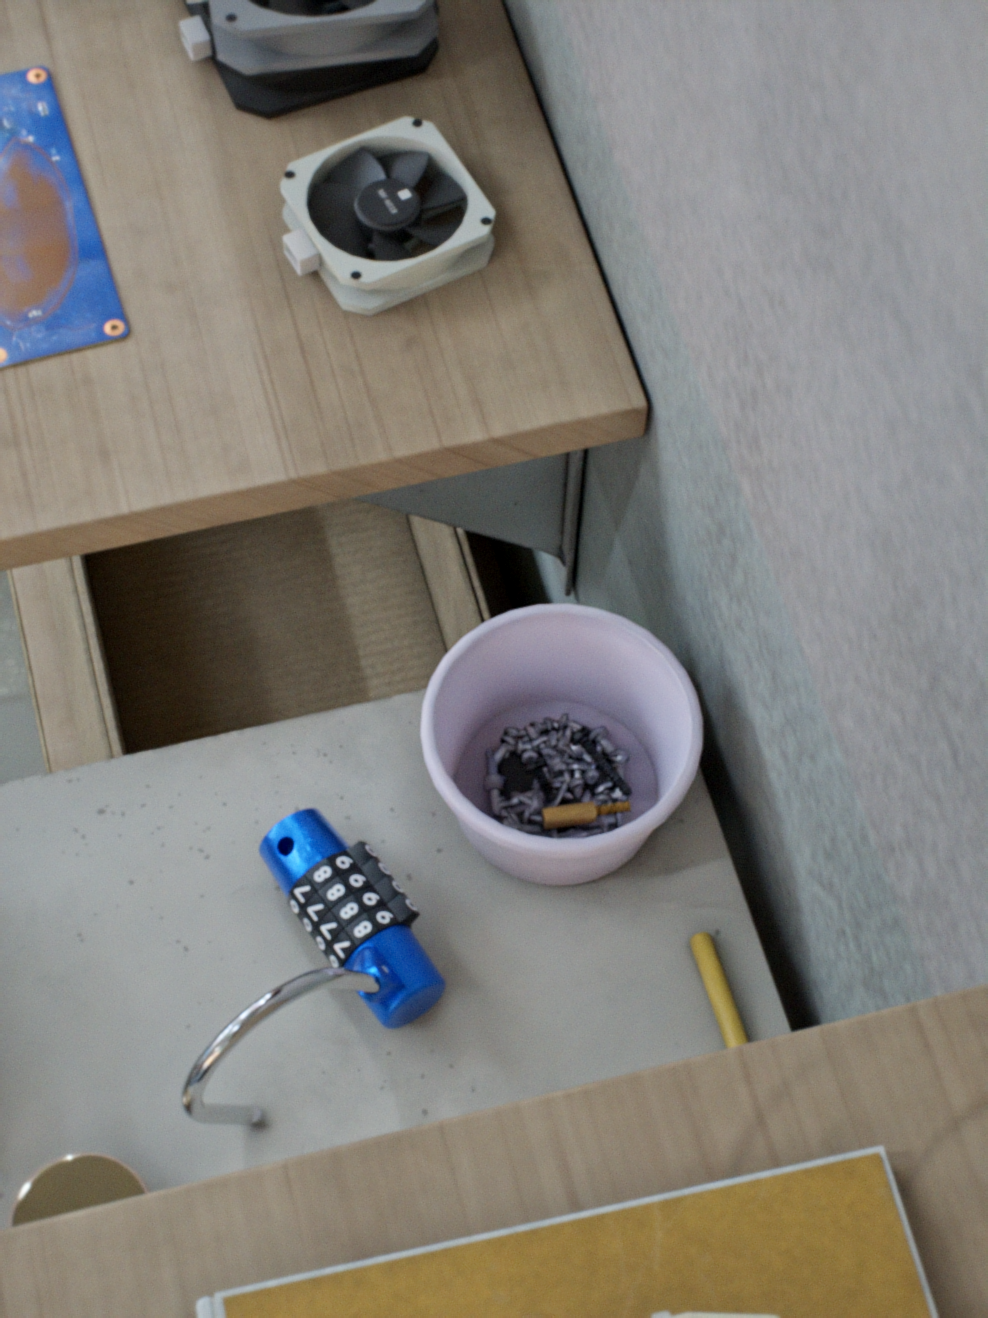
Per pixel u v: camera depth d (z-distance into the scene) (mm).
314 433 799
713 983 761
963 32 480
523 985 767
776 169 620
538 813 785
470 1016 761
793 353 641
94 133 863
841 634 654
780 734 741
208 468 791
